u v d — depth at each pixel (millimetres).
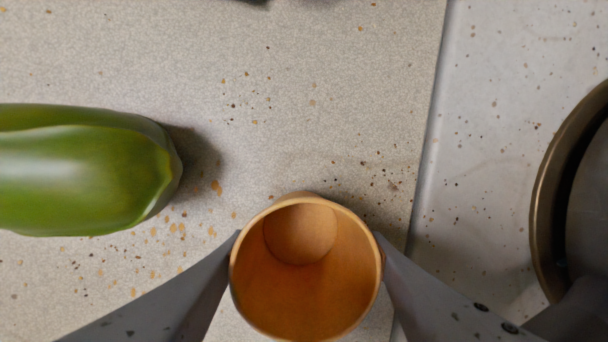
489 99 157
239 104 143
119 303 148
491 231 166
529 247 170
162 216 145
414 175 157
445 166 159
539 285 174
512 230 168
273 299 113
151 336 56
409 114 153
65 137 85
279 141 148
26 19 129
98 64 135
